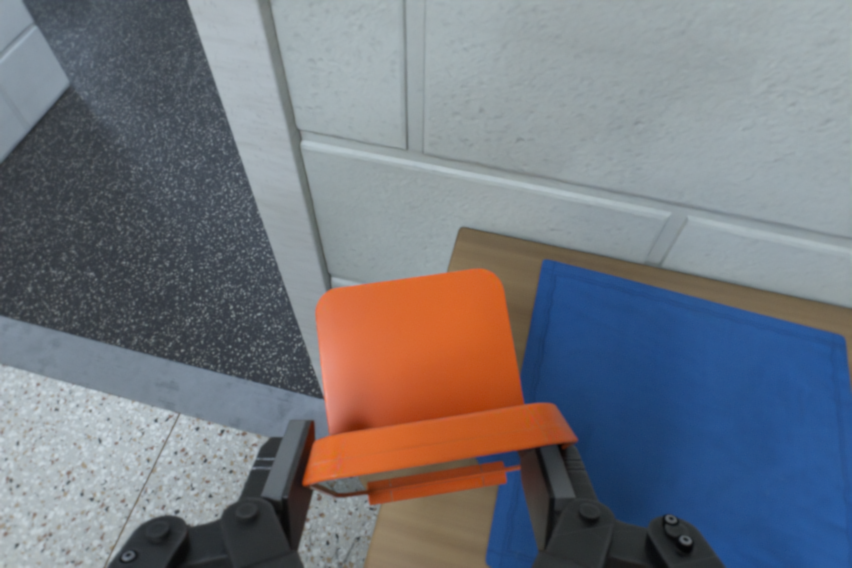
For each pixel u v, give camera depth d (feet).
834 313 1.508
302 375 4.030
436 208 1.634
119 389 3.938
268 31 1.251
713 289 1.544
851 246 1.384
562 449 0.556
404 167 1.532
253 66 1.320
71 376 3.984
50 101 5.450
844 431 1.332
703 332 1.470
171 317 4.262
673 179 1.338
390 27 1.202
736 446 1.310
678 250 1.528
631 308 1.506
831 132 1.138
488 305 0.771
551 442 0.496
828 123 1.124
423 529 1.212
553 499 0.474
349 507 3.560
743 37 1.031
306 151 1.573
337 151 1.550
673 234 1.505
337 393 0.740
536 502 0.524
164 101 5.537
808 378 1.404
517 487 1.258
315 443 0.509
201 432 3.800
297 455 0.523
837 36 0.987
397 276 1.974
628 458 1.293
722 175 1.293
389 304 0.767
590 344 1.448
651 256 1.596
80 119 5.393
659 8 1.028
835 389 1.389
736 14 1.002
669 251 1.549
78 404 3.889
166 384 3.964
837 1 0.942
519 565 1.173
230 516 0.445
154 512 3.524
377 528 1.213
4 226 4.700
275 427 3.813
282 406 3.892
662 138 1.254
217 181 4.989
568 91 1.218
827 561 1.180
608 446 1.308
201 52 5.949
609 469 1.280
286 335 4.196
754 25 1.009
